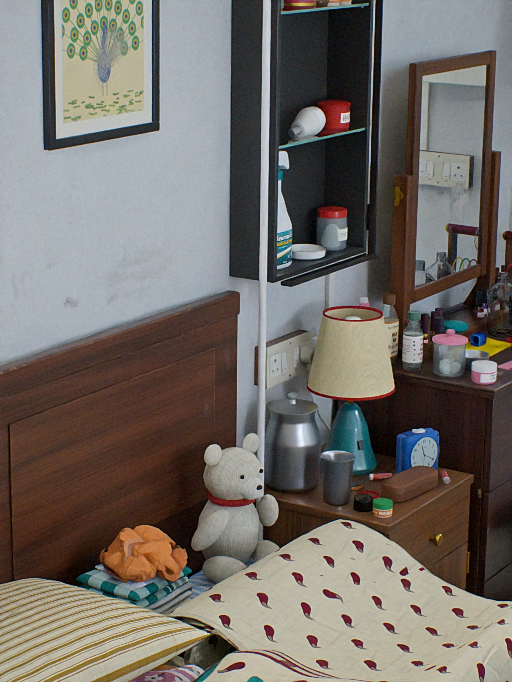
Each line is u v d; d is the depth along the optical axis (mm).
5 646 2504
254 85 3451
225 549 3378
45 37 2967
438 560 3738
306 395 3938
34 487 3062
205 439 3509
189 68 3356
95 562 3260
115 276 3257
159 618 2689
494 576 3954
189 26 3334
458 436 3864
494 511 3896
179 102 3345
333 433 3804
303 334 3814
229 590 3020
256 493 3343
